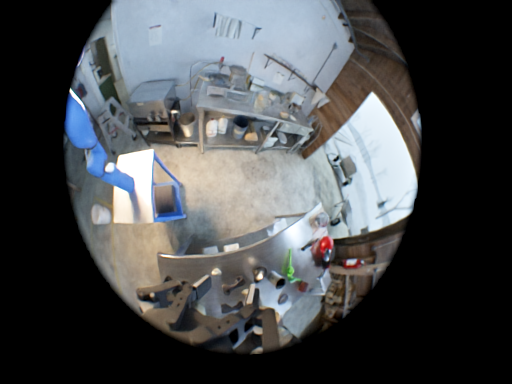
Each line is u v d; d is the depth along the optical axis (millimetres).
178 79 1054
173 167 1205
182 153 1371
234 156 1687
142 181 349
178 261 239
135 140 1062
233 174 1511
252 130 1665
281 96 1626
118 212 170
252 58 1025
